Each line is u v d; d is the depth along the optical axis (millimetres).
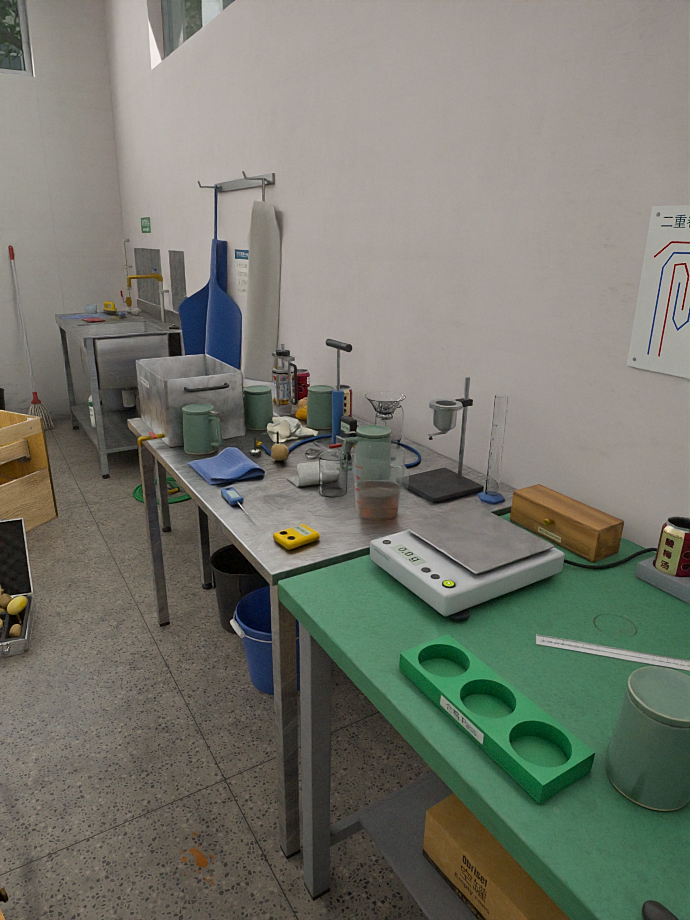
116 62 4050
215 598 2460
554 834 626
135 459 3965
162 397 1734
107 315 4248
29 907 1294
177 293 3694
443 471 1582
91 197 4446
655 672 685
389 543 1110
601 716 786
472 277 1546
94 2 4078
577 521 1180
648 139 1096
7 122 4038
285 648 1213
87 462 3901
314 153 2090
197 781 1624
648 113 1087
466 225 1532
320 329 2264
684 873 584
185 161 3203
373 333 1971
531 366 1431
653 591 1072
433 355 1732
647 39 1063
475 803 683
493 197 1440
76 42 4098
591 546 1160
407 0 1567
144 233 4126
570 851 607
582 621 985
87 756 1694
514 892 1046
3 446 3107
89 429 3967
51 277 4470
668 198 1085
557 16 1207
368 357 2020
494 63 1365
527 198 1355
